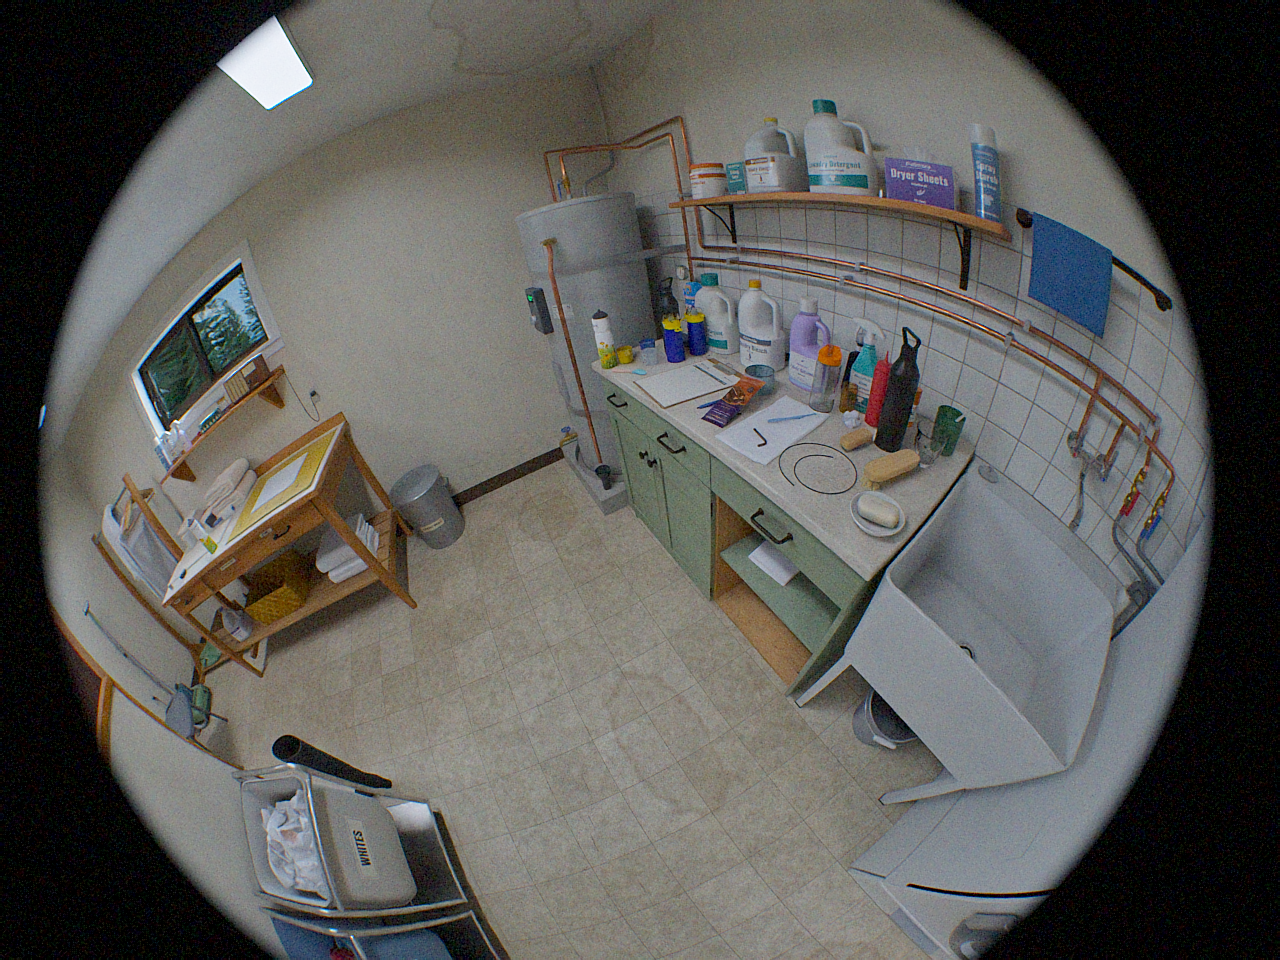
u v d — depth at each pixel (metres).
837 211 0.703
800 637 0.901
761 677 1.194
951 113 0.218
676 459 1.109
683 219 1.214
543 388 2.150
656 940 0.478
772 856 0.670
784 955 0.319
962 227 0.387
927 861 0.283
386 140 0.909
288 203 0.818
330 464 1.291
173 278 0.522
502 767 1.053
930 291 0.598
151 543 0.851
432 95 0.824
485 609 1.645
